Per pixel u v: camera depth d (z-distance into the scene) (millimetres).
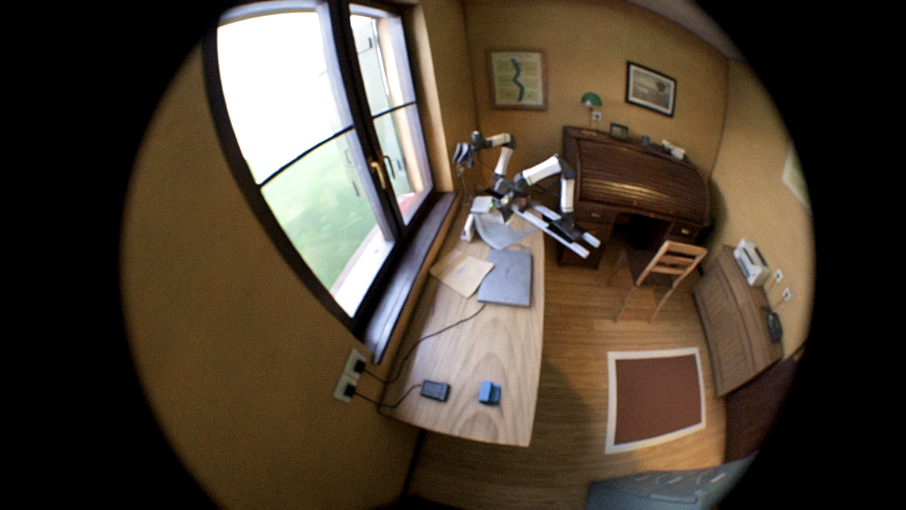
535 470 913
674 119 1137
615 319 1535
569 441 1009
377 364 694
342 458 459
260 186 333
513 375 754
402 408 697
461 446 1097
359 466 530
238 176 262
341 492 389
